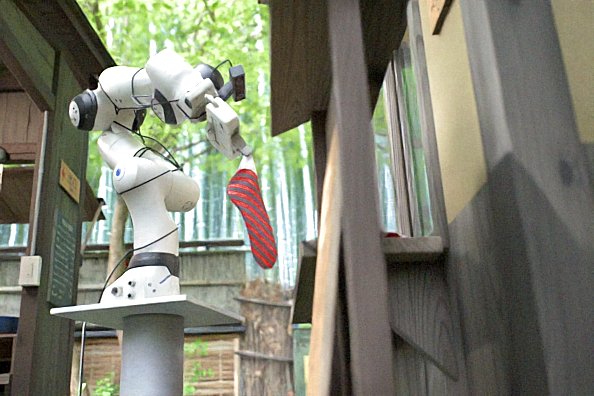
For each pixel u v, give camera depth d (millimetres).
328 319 665
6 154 3337
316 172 1068
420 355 1345
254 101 5955
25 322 2586
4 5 2442
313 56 969
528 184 749
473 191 965
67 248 2994
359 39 730
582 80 821
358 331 617
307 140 6610
